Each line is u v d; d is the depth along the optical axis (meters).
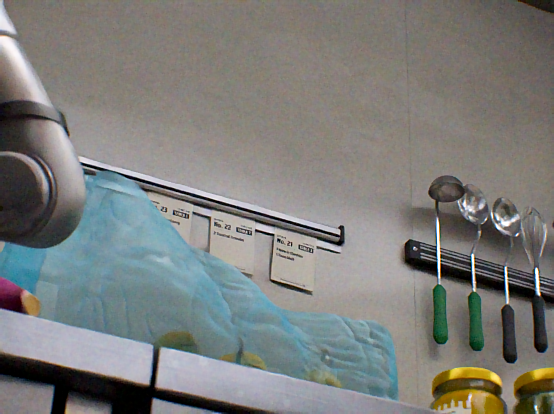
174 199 2.026
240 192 2.103
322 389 1.026
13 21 2.077
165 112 2.121
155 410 0.960
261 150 2.173
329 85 2.331
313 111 2.278
